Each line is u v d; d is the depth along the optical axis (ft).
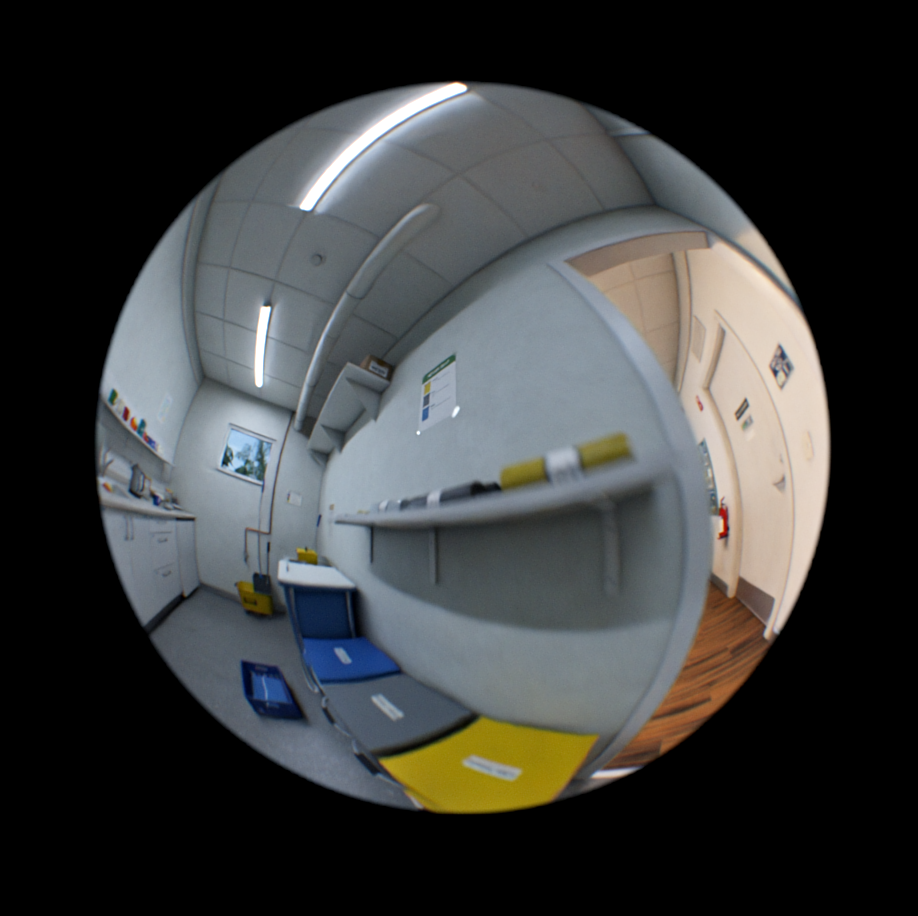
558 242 1.804
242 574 3.179
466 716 0.629
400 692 0.960
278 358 4.274
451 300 3.380
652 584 0.623
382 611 2.253
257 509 4.779
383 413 3.786
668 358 4.266
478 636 1.255
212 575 1.873
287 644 2.093
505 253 2.656
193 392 2.474
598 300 1.266
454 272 3.124
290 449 6.559
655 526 0.754
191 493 2.219
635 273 2.202
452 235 2.317
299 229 1.201
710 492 3.289
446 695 1.072
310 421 7.539
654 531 0.748
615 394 1.132
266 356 4.007
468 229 2.195
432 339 3.291
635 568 0.752
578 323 1.436
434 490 2.145
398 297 3.573
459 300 3.138
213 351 2.522
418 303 3.790
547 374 1.571
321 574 2.844
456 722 0.533
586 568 0.975
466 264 2.951
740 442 1.432
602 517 1.020
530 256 2.156
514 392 1.769
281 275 2.022
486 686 0.935
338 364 5.181
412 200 1.477
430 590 1.780
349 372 3.517
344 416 4.940
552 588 1.071
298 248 1.634
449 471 2.066
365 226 1.805
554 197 1.214
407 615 1.891
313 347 4.356
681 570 0.509
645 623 0.516
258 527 4.232
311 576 2.516
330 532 4.847
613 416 1.121
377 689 0.919
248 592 2.635
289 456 6.461
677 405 0.755
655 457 0.427
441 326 3.231
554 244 1.854
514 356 1.878
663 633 0.367
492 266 2.809
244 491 4.504
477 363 2.238
